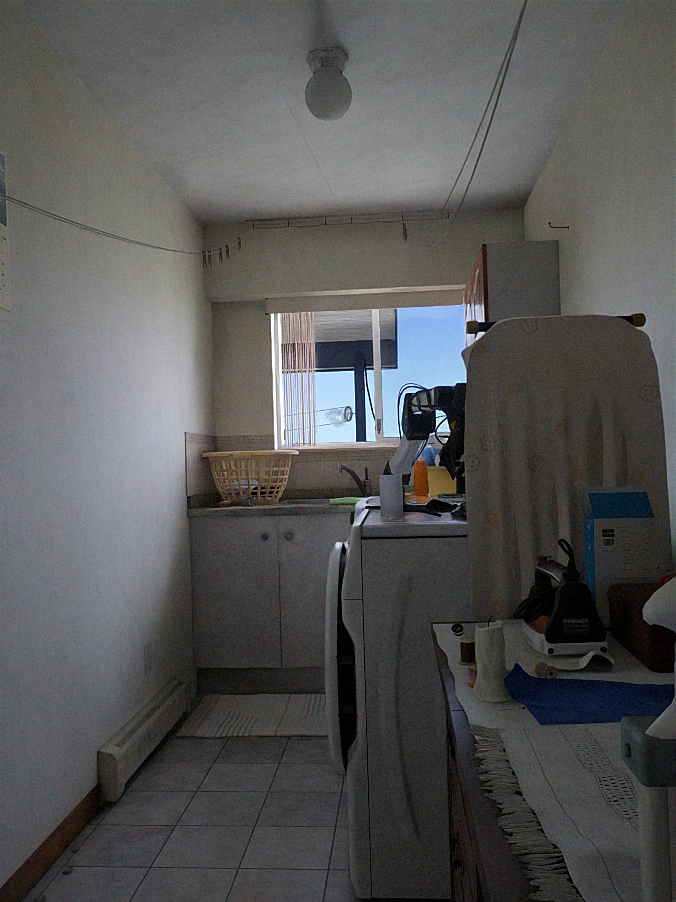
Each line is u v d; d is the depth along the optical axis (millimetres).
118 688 2794
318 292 4225
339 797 2607
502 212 4122
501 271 3297
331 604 2045
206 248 4251
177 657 3536
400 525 1957
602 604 1664
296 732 3214
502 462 1876
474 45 2478
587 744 974
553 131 3153
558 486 1865
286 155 3317
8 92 2113
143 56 2485
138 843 2329
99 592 2645
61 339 2403
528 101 2880
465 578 1943
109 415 2786
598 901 643
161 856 2247
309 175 3556
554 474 1869
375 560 1961
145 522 3147
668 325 2001
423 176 3611
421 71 2633
